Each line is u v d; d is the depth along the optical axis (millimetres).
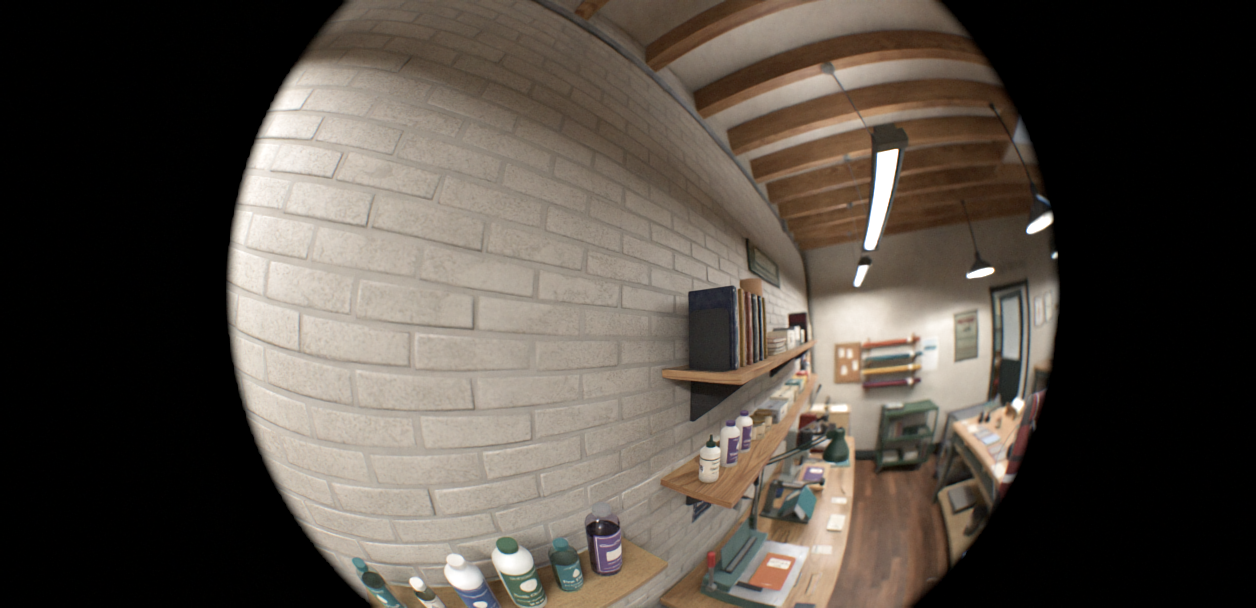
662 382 674
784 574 444
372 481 154
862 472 1875
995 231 934
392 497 169
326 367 151
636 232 671
